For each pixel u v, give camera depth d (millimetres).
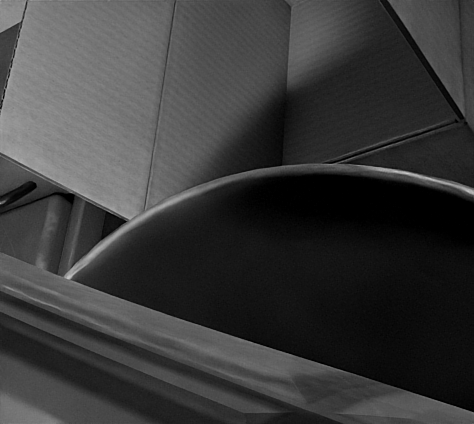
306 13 757
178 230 288
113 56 559
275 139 692
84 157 513
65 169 499
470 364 345
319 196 255
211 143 616
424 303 304
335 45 713
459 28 436
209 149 612
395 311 317
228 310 321
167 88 590
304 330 334
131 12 586
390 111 642
